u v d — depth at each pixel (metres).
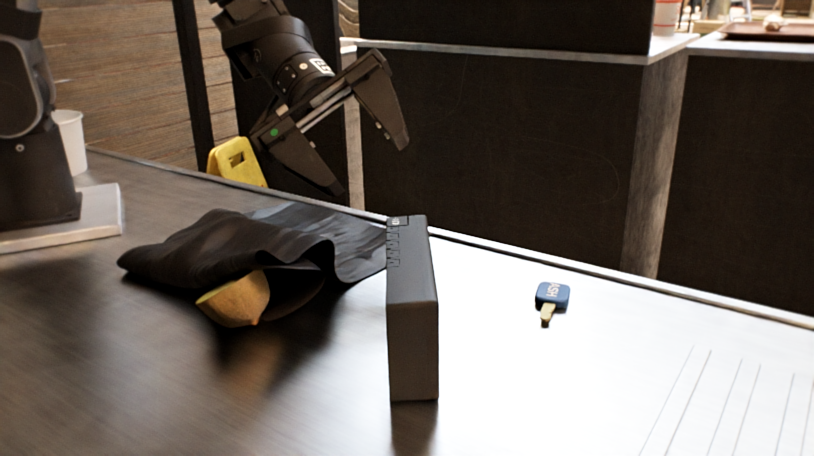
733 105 1.502
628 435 0.360
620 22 1.604
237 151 2.127
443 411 0.383
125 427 0.377
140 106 2.687
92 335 0.472
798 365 0.418
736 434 0.355
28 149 0.624
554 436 0.361
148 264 0.541
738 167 1.541
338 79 0.615
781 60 1.417
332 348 0.449
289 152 0.596
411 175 2.122
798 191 1.484
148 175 0.834
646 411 0.379
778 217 1.527
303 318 0.488
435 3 1.882
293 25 0.639
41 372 0.430
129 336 0.470
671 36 1.956
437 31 1.909
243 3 0.644
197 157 2.646
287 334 0.467
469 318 0.482
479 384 0.407
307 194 2.515
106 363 0.438
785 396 0.389
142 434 0.371
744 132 1.508
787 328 0.459
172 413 0.388
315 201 0.716
